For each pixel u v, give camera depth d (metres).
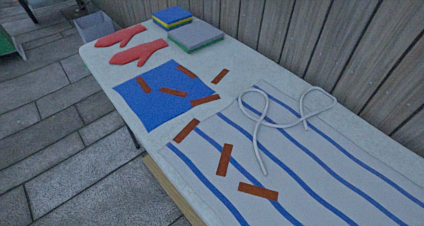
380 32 0.532
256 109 0.678
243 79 0.773
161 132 0.612
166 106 0.676
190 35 0.909
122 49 0.888
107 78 0.761
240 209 0.475
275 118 0.656
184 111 0.664
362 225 0.448
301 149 0.585
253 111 0.672
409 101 0.557
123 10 1.957
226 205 0.481
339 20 0.601
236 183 0.518
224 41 0.941
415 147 0.601
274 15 0.773
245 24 0.908
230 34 1.015
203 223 1.081
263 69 0.816
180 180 0.519
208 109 0.674
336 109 0.691
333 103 0.696
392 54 0.535
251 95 0.718
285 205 0.482
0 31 1.912
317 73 0.760
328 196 0.495
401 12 0.479
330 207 0.477
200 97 0.705
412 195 0.494
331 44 0.661
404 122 0.598
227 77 0.777
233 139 0.602
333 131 0.628
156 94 0.710
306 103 0.704
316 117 0.663
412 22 0.472
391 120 0.622
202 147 0.582
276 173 0.537
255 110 0.675
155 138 0.597
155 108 0.669
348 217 0.460
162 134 0.607
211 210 0.474
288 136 0.613
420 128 0.567
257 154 0.563
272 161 0.559
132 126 0.624
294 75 0.800
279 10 0.745
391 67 0.553
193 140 0.596
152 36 0.960
